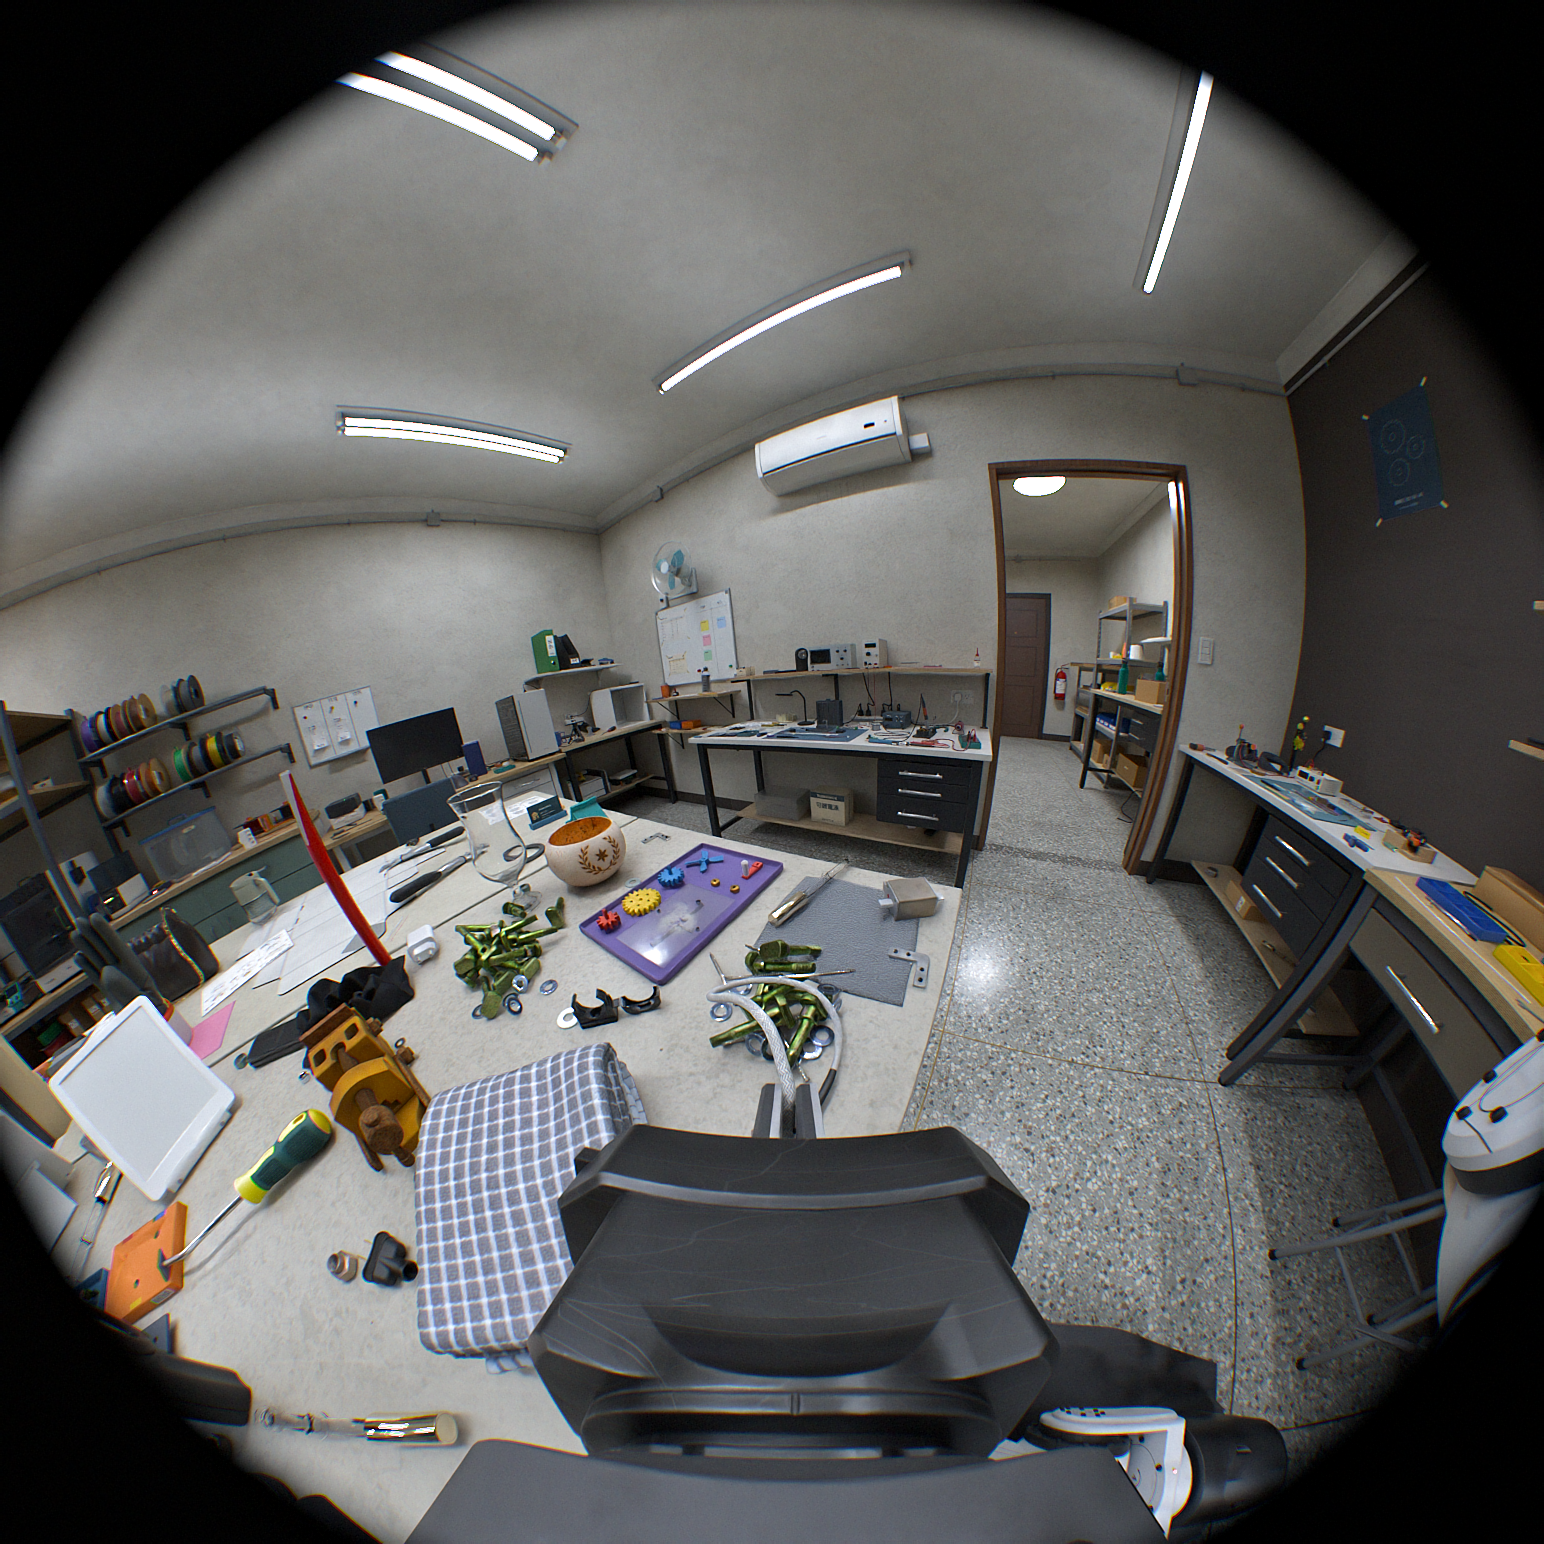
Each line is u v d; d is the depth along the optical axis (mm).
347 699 1203
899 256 355
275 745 877
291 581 742
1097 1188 383
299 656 907
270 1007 185
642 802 3163
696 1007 294
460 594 1650
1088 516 2119
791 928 387
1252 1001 568
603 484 1808
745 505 1736
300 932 335
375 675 1325
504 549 1801
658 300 530
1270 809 544
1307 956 318
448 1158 101
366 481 791
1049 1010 885
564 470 1512
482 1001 268
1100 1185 386
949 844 1656
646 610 2459
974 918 1368
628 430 1305
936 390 977
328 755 1155
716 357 883
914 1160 59
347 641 1129
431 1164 94
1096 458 801
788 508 1630
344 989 223
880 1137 70
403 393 475
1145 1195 313
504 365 605
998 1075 741
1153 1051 623
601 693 2510
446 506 1340
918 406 1059
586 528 2284
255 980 210
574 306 460
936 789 1302
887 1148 65
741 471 1641
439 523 1345
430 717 1498
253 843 662
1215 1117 366
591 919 410
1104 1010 814
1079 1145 493
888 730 1612
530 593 2074
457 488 1258
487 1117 131
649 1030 269
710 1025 275
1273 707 734
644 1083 221
